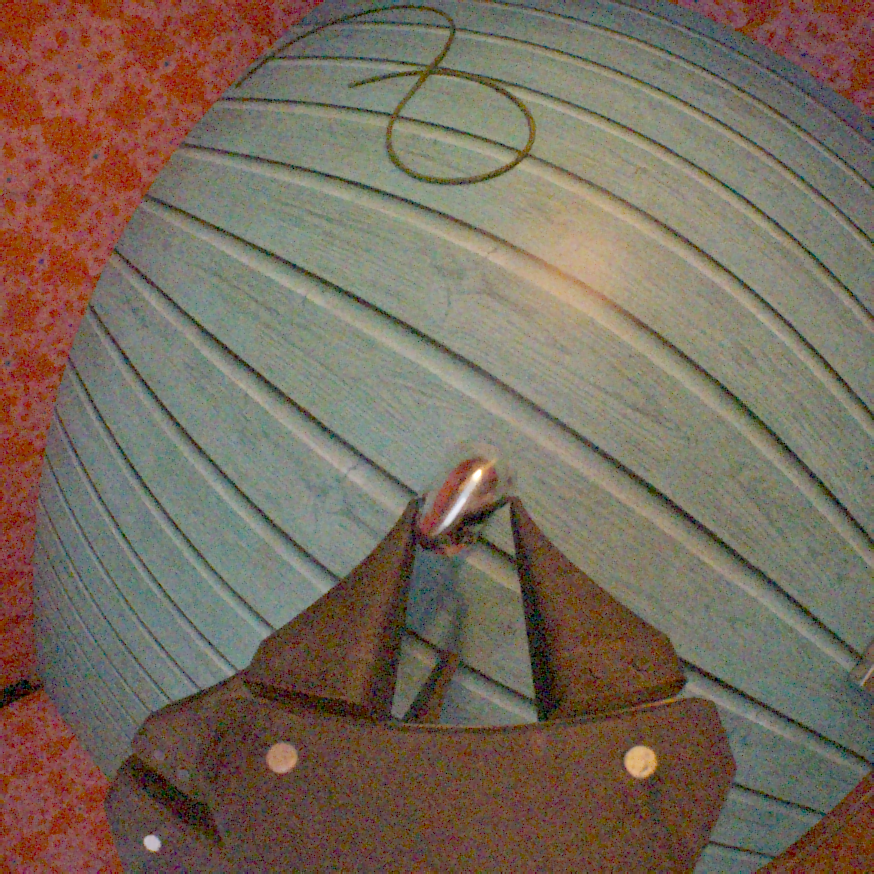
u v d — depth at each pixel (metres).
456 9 0.219
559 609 0.077
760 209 0.171
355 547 0.221
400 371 0.218
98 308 0.294
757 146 0.168
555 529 0.200
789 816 0.135
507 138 0.208
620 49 0.189
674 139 0.184
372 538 0.219
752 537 0.174
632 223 0.192
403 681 0.214
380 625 0.077
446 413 0.212
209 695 0.074
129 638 0.276
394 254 0.221
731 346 0.180
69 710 0.343
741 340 0.178
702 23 0.168
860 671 0.133
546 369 0.202
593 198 0.197
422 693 0.106
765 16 0.127
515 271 0.206
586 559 0.196
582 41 0.195
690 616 0.180
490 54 0.212
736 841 0.146
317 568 0.226
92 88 0.151
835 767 0.131
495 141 0.210
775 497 0.171
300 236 0.235
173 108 0.239
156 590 0.261
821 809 0.126
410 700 0.213
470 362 0.210
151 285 0.270
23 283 0.207
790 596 0.163
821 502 0.161
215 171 0.262
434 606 0.211
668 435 0.188
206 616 0.247
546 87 0.202
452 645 0.208
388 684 0.073
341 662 0.064
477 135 0.212
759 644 0.167
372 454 0.220
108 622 0.285
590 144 0.197
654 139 0.187
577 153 0.199
